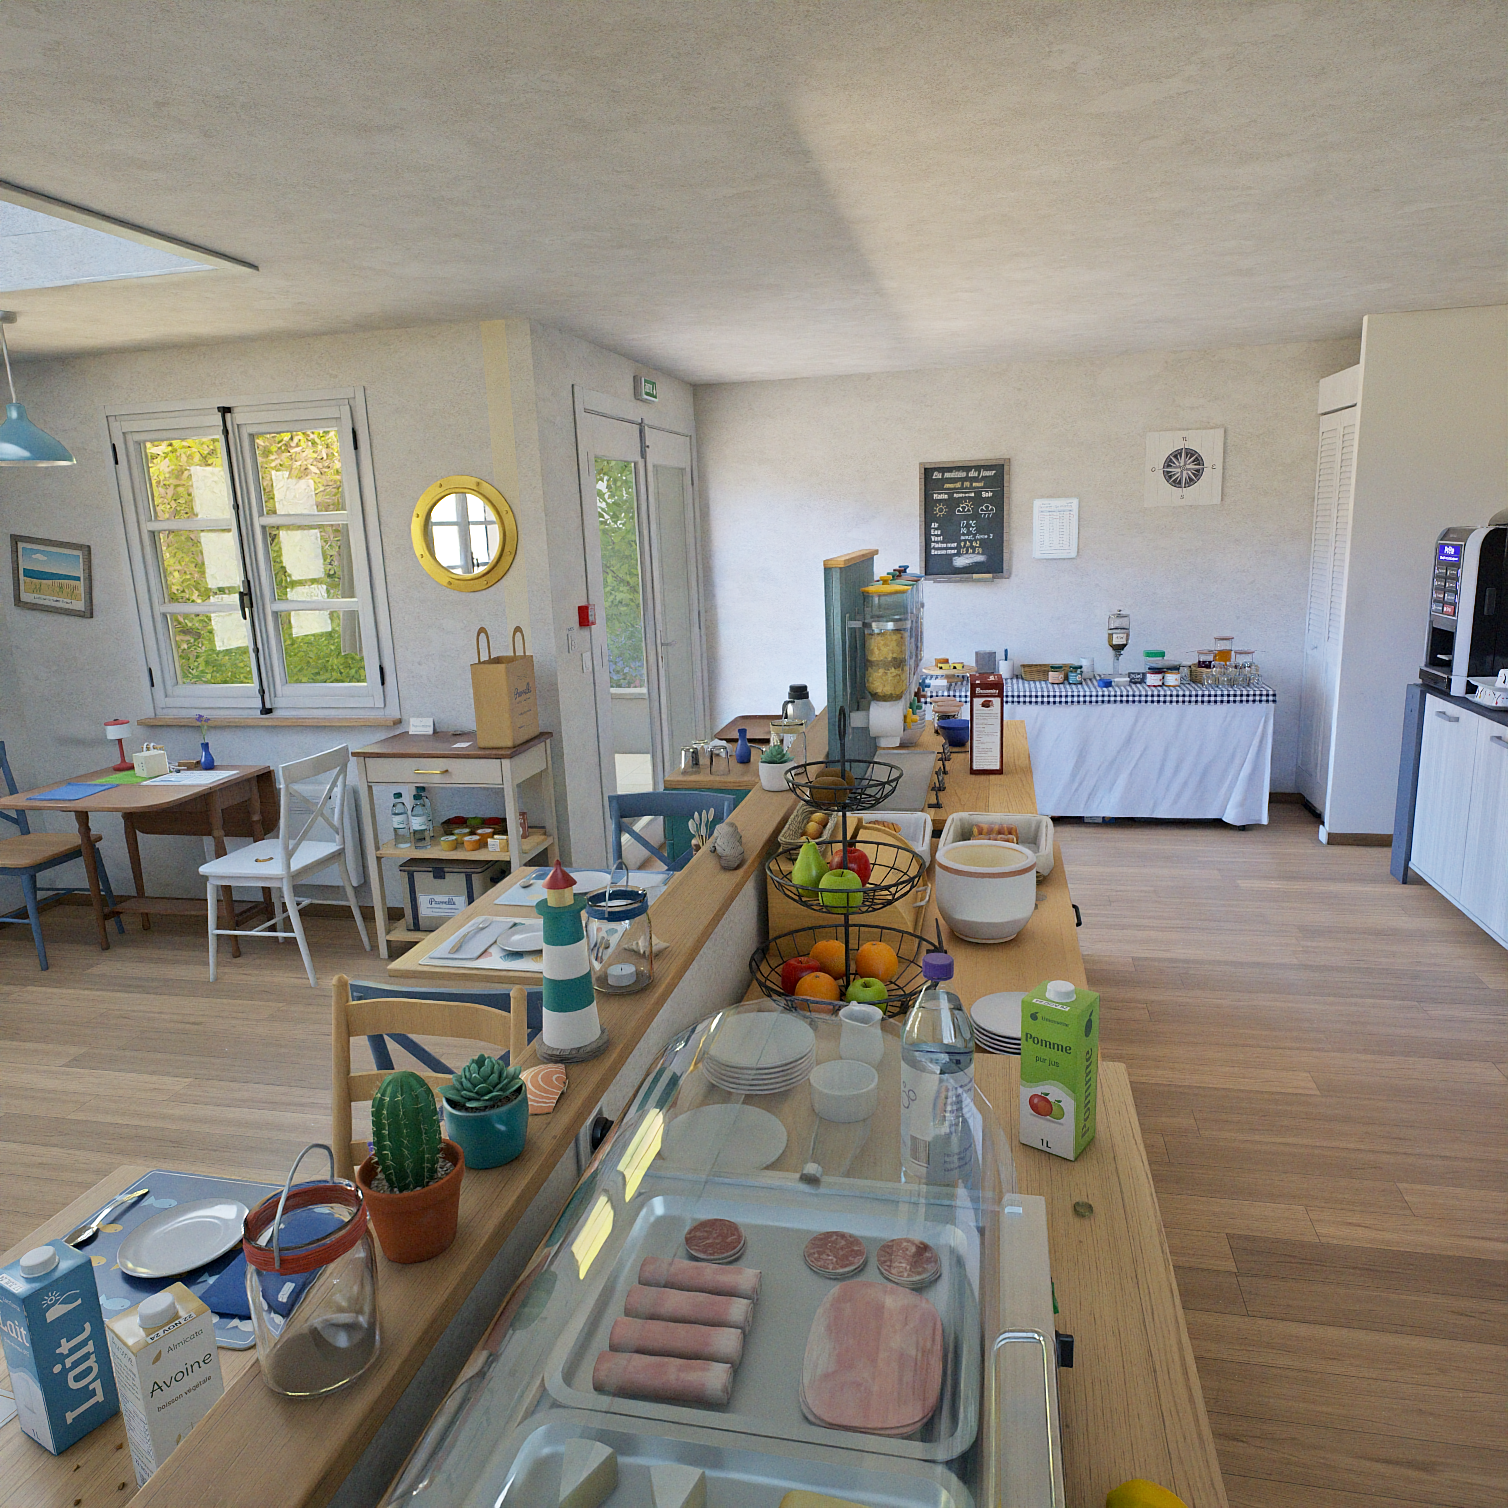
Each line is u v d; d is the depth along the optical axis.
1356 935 4.138
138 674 4.746
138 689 4.764
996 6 1.703
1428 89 2.127
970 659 6.191
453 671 4.410
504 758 3.993
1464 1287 2.283
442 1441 0.889
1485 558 4.110
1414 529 4.865
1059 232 3.110
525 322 4.031
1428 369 4.718
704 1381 0.791
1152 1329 1.009
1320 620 5.510
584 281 3.480
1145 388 5.685
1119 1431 0.900
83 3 1.576
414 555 4.335
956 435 5.942
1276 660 5.836
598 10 1.662
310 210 2.611
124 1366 1.017
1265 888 4.680
